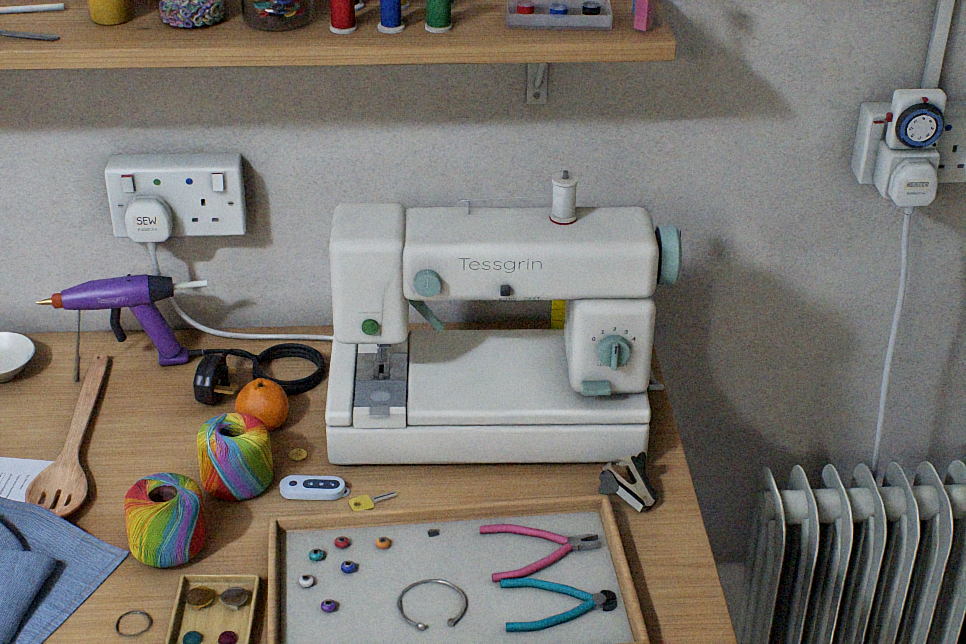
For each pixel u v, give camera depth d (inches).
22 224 65.05
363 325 57.52
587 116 63.94
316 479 58.91
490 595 53.77
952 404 74.34
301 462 60.48
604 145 64.79
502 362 61.56
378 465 60.39
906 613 73.19
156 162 62.91
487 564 55.14
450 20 56.51
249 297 67.97
